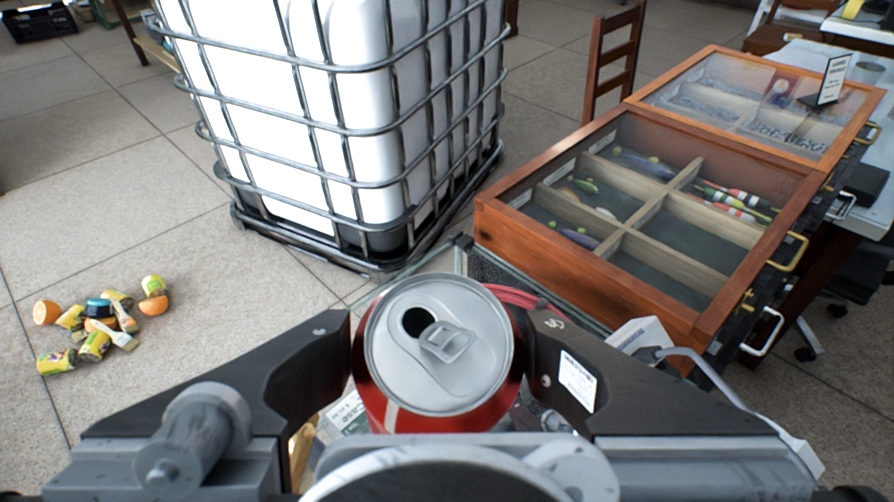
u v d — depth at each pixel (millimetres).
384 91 1468
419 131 1746
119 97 3387
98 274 2082
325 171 1720
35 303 1963
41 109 3266
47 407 1617
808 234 792
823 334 1792
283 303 1944
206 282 2037
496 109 2401
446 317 168
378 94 1458
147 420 101
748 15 4496
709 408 109
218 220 2346
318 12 1263
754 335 1793
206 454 82
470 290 173
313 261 2123
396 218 1818
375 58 1383
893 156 1336
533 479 69
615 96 3284
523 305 598
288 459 103
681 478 90
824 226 1295
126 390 1660
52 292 2007
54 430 1556
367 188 1633
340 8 1287
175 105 3281
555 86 3416
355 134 1485
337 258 2135
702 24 4331
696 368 578
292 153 1744
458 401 153
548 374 153
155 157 2787
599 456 75
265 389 116
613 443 97
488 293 170
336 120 1498
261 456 94
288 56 1403
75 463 91
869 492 92
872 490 92
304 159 1733
